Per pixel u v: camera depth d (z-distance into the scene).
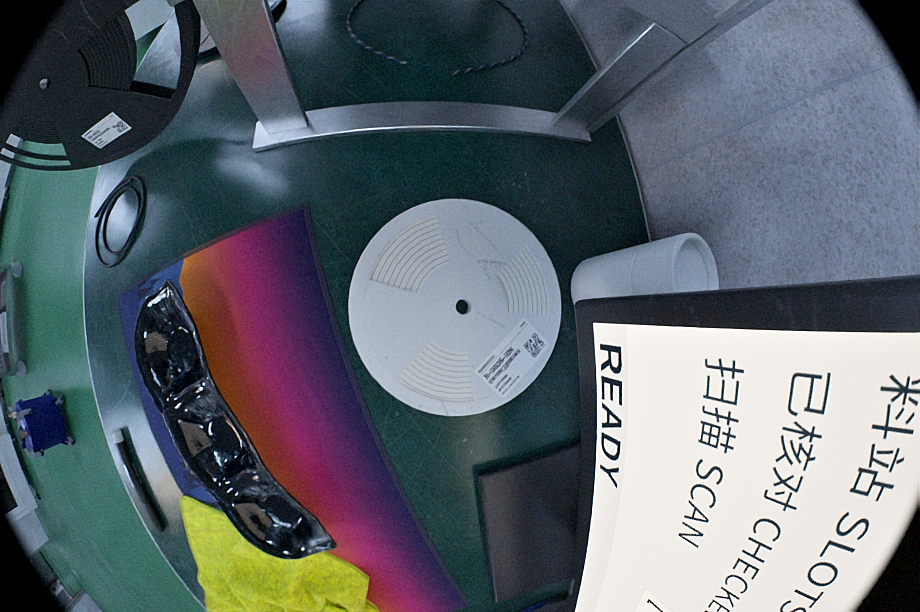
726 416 0.070
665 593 0.073
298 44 0.208
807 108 0.074
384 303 0.218
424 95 0.240
